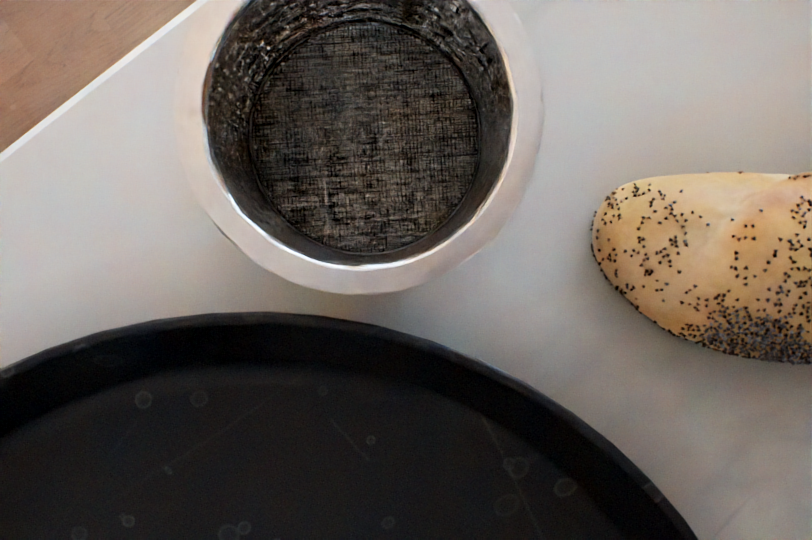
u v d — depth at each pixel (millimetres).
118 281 218
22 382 199
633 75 219
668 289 194
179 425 217
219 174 159
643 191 199
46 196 216
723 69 220
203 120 157
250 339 205
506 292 223
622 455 203
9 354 219
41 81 1104
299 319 197
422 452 221
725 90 220
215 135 171
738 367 227
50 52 1101
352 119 213
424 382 215
